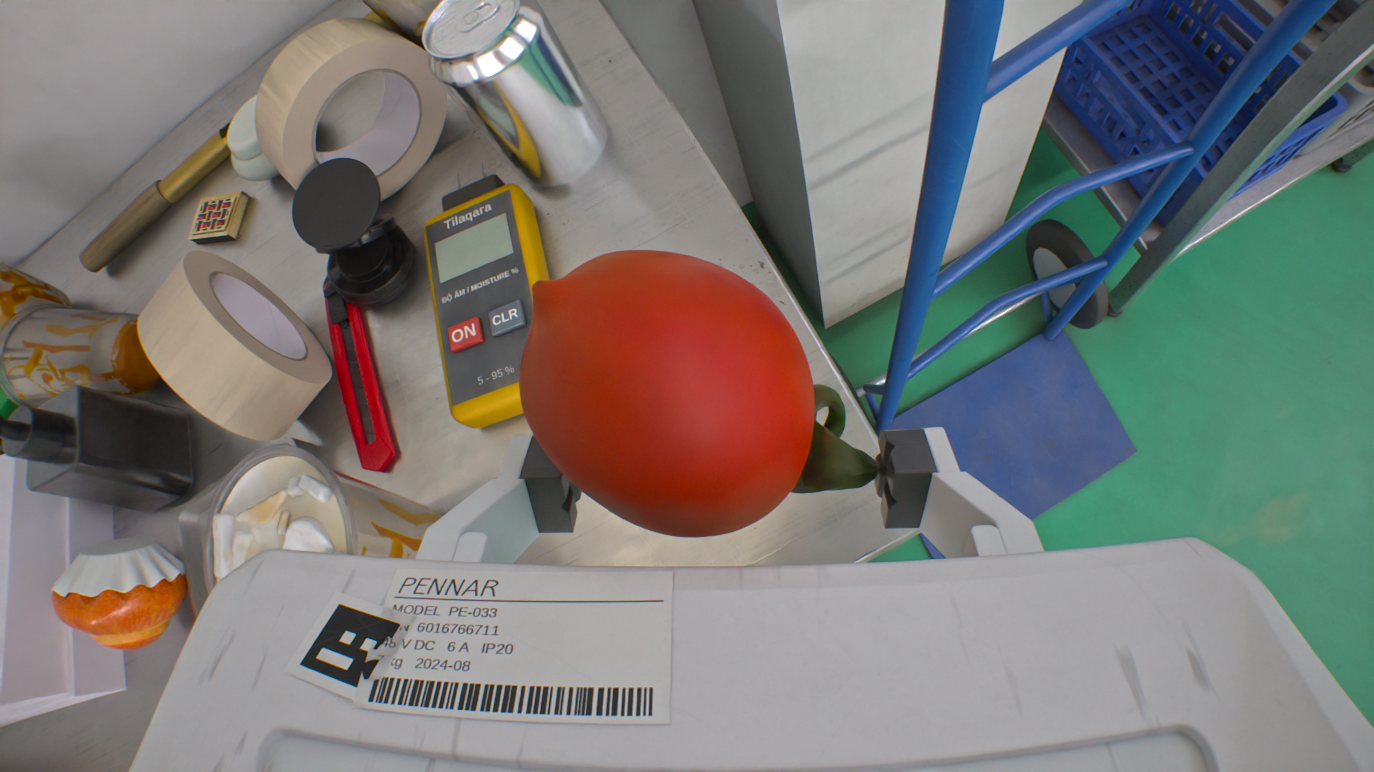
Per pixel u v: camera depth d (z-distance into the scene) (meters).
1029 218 0.580
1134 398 1.096
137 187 0.559
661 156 0.419
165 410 0.431
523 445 0.160
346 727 0.093
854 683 0.098
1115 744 0.086
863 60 0.612
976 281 1.217
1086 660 0.095
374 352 0.430
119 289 0.524
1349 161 1.057
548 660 0.103
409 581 0.116
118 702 0.412
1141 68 0.991
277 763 0.089
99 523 0.442
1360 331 1.014
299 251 0.471
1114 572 0.108
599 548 0.364
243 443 0.439
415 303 0.432
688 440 0.122
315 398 0.432
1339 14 0.927
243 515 0.278
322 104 0.367
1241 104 0.481
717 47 0.800
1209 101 0.949
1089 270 0.835
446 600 0.113
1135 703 0.088
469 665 0.102
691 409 0.120
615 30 0.457
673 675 0.101
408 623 0.109
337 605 0.111
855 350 1.235
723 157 1.097
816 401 0.163
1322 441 0.987
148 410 0.415
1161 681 0.090
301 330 0.430
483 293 0.386
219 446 0.444
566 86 0.359
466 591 0.114
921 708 0.093
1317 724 0.077
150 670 0.412
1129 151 0.914
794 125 0.676
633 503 0.131
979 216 1.104
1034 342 1.156
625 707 0.096
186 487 0.431
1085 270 0.834
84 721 0.415
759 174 1.035
